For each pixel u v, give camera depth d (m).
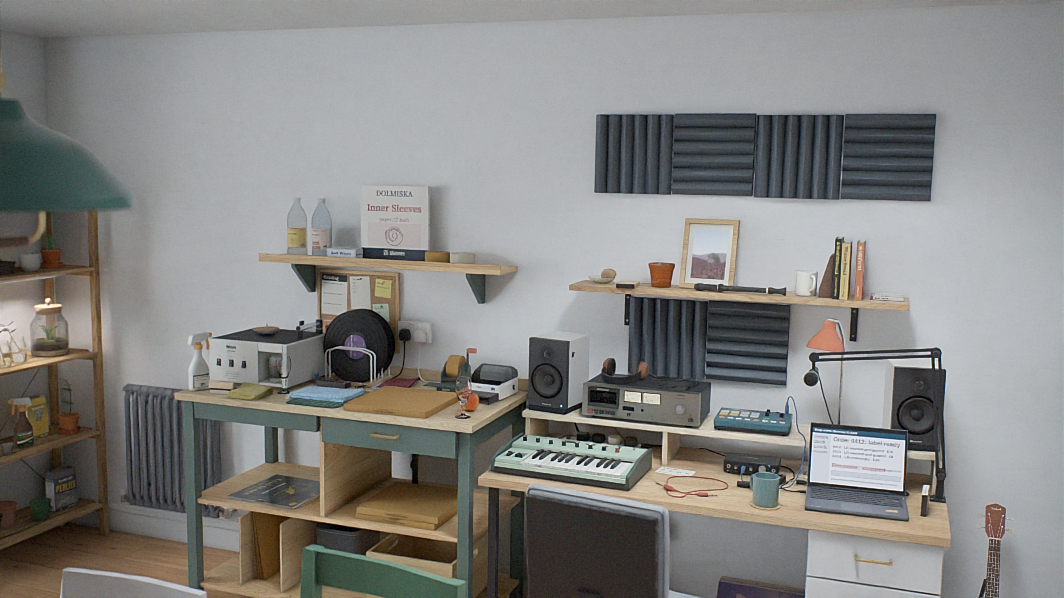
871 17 3.506
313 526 4.147
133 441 4.843
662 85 3.781
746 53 3.663
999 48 3.381
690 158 3.745
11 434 4.706
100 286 4.803
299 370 4.059
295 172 4.366
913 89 3.486
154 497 4.702
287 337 4.132
